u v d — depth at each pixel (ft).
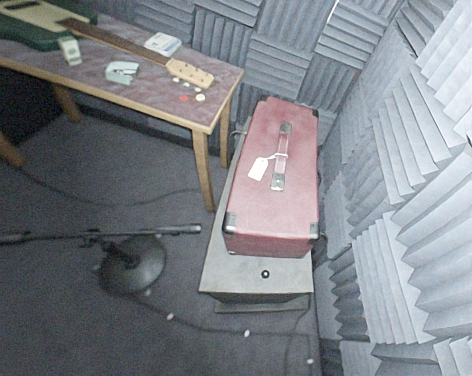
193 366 0.880
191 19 1.920
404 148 1.775
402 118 1.894
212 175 2.923
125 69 1.137
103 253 1.002
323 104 3.445
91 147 1.514
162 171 2.240
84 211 1.076
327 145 3.735
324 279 2.152
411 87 2.050
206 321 1.295
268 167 1.394
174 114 1.388
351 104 3.173
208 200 2.246
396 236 1.429
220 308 1.304
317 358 1.647
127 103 1.092
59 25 0.753
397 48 2.495
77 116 1.488
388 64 2.571
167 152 2.510
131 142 2.071
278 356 1.439
